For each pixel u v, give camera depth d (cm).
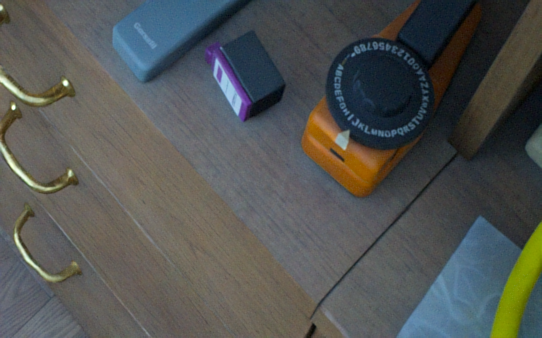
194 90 67.1
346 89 61.2
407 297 61.5
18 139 104.0
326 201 64.0
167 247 84.7
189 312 90.0
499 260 62.4
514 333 58.4
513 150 65.4
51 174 101.3
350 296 61.5
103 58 68.0
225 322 83.5
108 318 116.5
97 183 90.4
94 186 91.7
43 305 140.7
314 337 69.9
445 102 66.8
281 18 69.4
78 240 107.4
